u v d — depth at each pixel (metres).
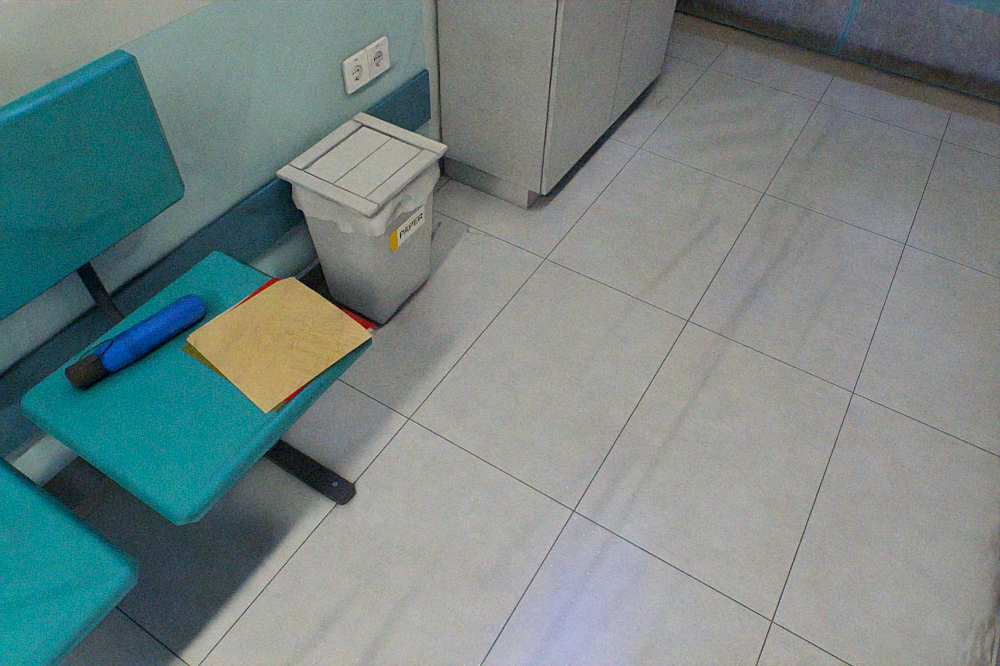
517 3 1.770
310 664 1.333
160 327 1.229
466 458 1.635
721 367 1.833
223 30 1.363
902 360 1.866
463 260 2.068
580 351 1.855
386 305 1.829
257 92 1.503
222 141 1.477
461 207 2.227
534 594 1.432
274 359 1.238
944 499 1.600
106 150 1.145
